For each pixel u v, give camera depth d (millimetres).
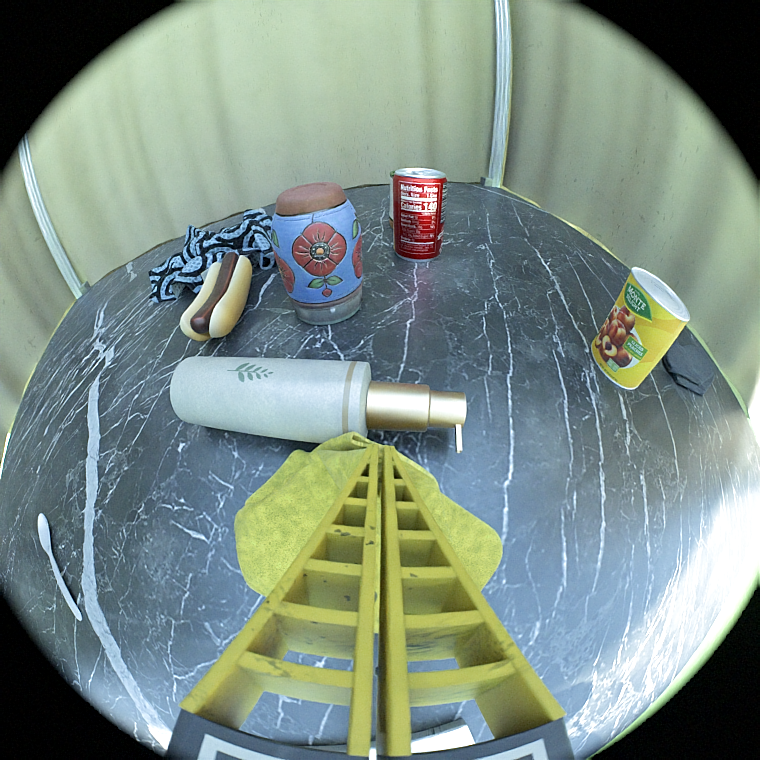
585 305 291
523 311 279
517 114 458
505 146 609
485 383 222
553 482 166
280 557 128
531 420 198
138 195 417
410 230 307
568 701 58
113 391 234
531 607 116
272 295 312
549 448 183
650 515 132
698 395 193
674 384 207
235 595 127
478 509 162
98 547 126
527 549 141
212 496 169
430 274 324
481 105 480
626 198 320
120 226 439
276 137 461
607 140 280
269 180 542
